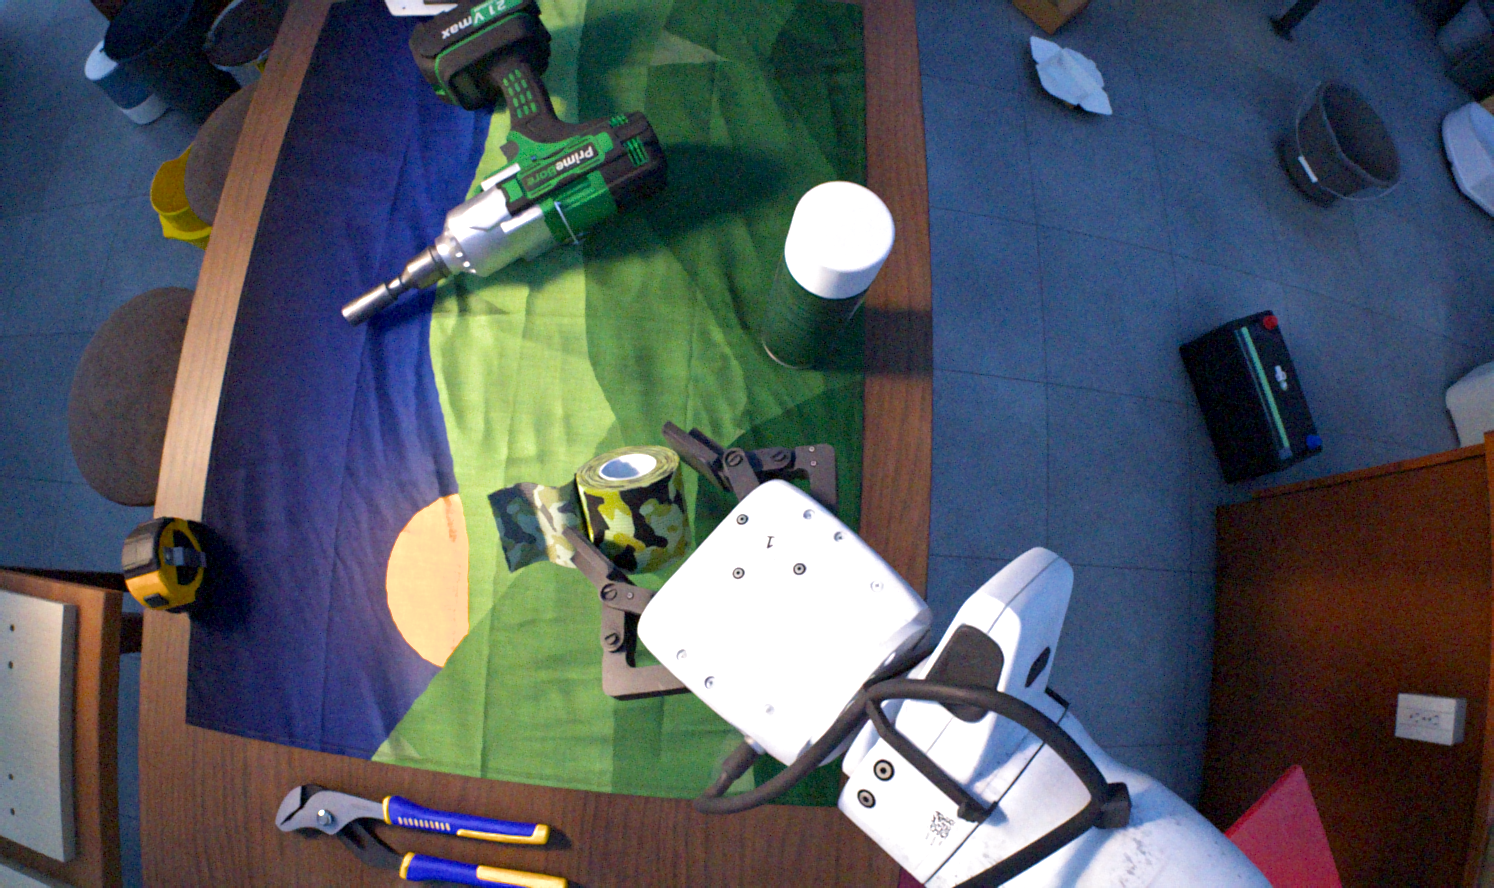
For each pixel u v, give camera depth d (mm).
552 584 545
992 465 1421
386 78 600
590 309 570
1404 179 1540
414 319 570
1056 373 1445
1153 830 191
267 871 517
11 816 498
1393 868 768
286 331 569
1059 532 1405
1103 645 1377
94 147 1525
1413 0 1666
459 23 518
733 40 604
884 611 274
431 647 539
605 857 522
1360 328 1472
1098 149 1515
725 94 596
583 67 600
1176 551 1400
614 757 530
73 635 537
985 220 1486
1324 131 1314
